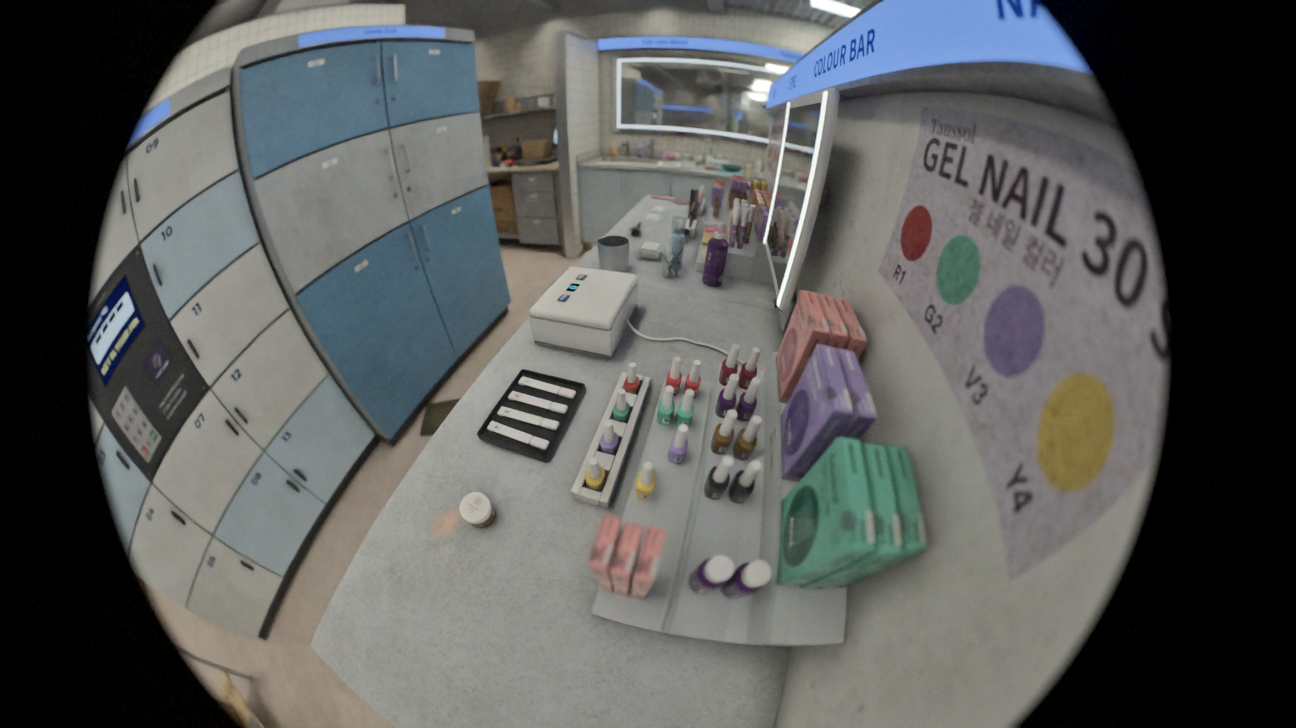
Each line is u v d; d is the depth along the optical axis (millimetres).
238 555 433
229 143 309
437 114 1123
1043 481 57
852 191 372
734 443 383
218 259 433
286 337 797
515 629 269
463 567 320
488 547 346
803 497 236
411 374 1435
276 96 367
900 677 84
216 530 364
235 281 527
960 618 72
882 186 281
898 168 240
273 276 692
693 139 2637
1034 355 81
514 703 196
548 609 293
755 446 358
